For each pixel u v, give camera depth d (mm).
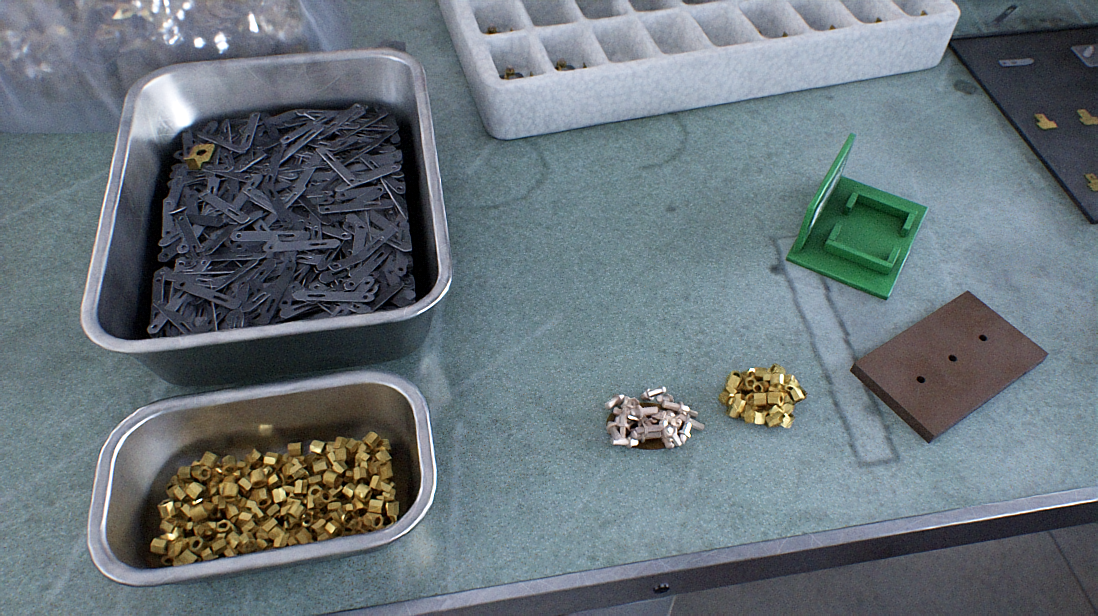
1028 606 1171
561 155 593
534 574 405
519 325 498
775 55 610
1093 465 448
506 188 571
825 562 433
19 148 585
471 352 485
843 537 419
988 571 1201
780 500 432
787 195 573
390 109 582
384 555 409
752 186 578
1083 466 448
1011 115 626
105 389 464
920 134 616
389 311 423
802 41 609
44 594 393
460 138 602
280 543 397
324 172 524
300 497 414
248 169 525
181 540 396
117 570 360
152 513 413
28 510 419
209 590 396
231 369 447
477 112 621
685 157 595
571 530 419
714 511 427
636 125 616
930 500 433
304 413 431
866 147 606
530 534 417
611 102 600
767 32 663
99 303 425
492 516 423
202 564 363
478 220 552
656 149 600
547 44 618
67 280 512
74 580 398
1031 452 452
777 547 415
